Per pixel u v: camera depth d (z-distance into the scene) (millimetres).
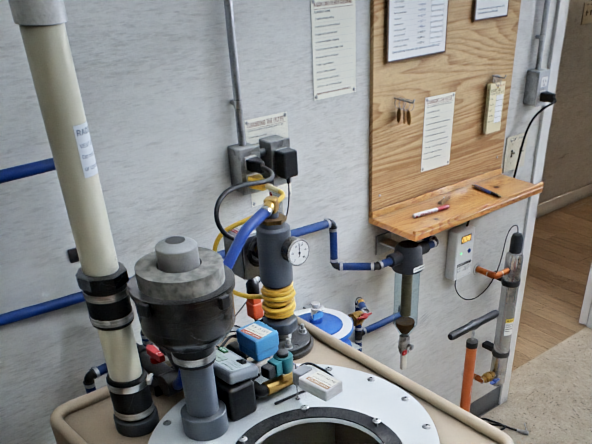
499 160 2356
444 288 2495
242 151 1628
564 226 4791
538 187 2275
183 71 1502
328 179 1909
